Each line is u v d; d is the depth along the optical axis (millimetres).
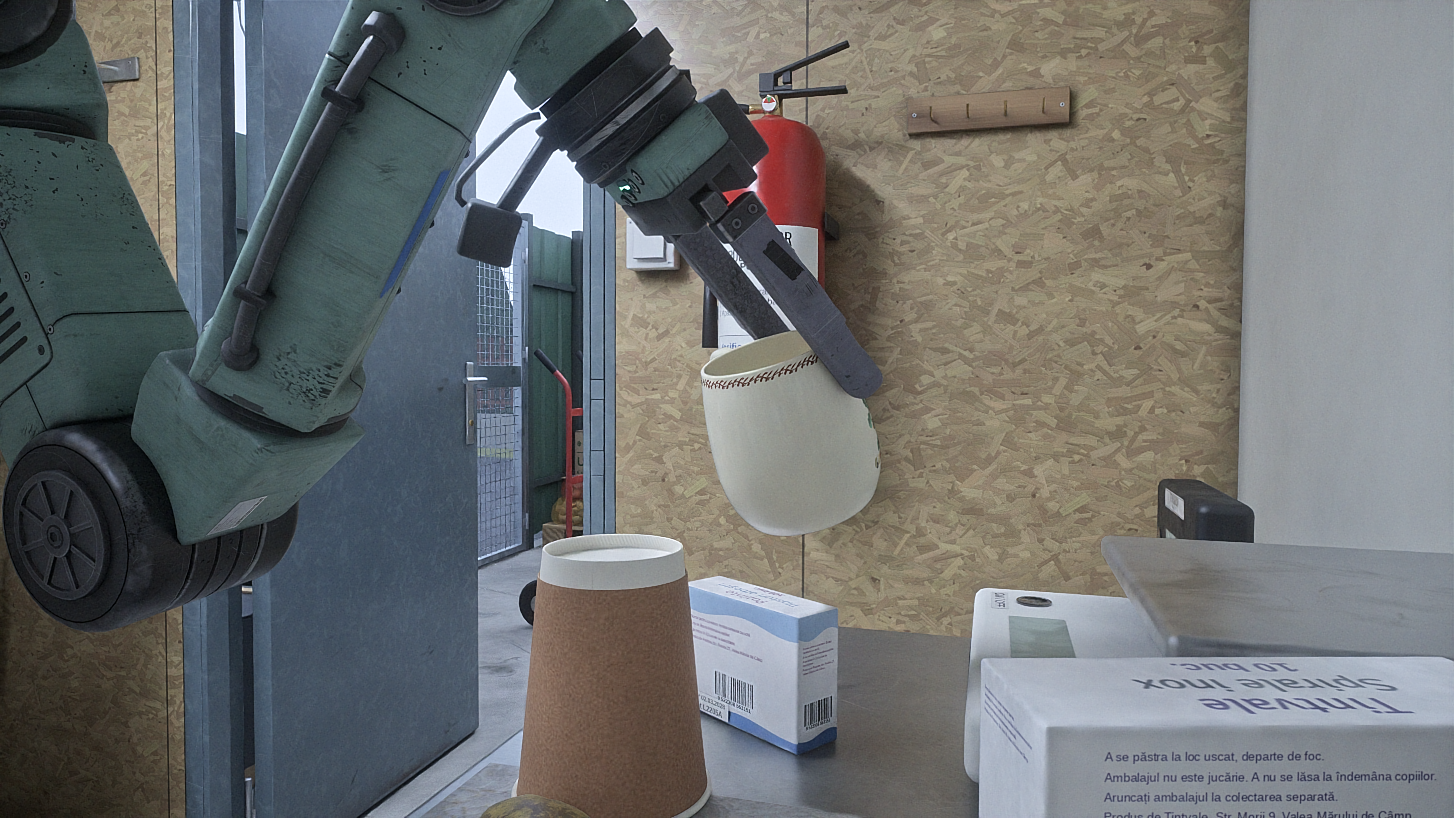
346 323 337
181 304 424
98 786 1785
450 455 2426
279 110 1803
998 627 516
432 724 2360
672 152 367
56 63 407
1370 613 402
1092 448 1242
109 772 1775
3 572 1840
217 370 341
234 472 353
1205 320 1197
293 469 374
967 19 1271
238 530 397
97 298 389
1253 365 1129
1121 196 1221
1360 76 809
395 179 318
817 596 1359
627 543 433
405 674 2241
